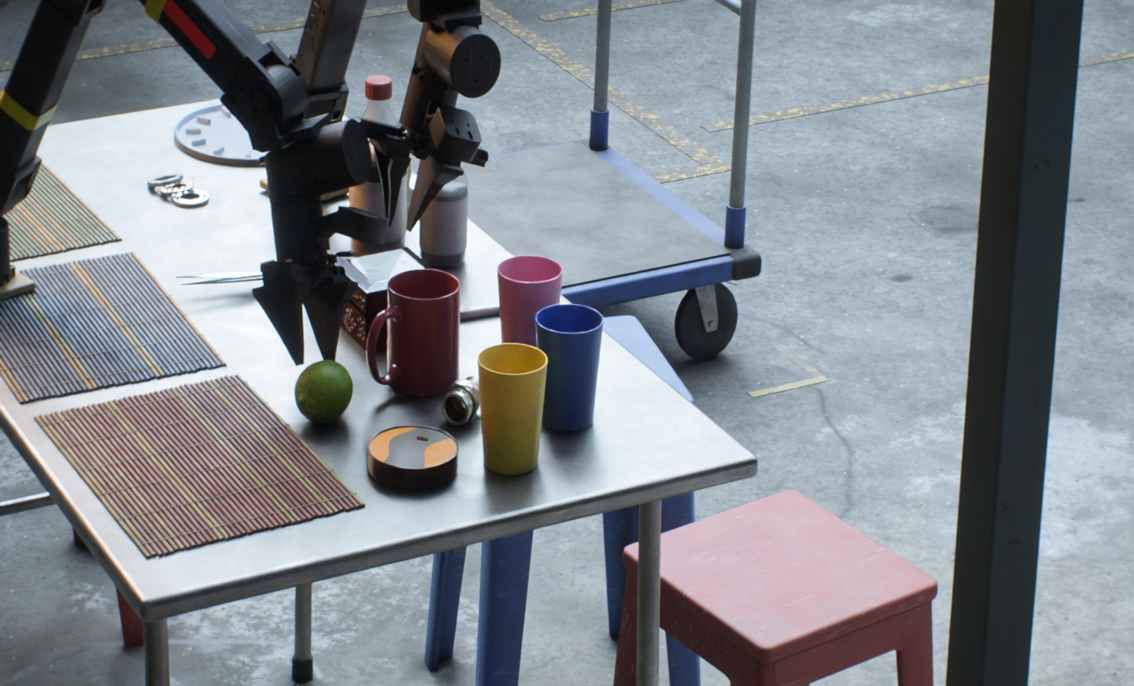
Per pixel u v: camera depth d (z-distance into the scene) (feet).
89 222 11.821
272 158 10.484
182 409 10.331
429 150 10.688
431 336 10.423
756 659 11.099
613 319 13.681
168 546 9.437
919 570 11.623
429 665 13.972
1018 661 7.816
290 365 10.694
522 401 9.867
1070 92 7.324
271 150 10.415
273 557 9.415
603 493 9.886
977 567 7.720
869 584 11.510
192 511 9.653
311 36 11.671
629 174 17.891
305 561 9.402
